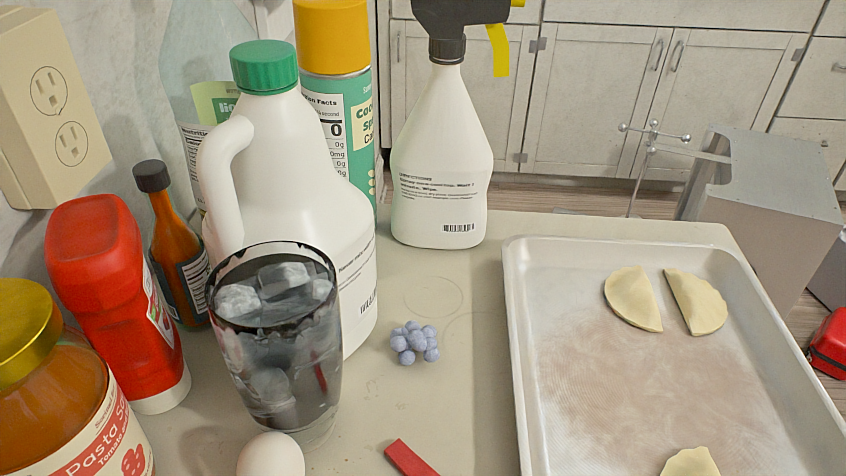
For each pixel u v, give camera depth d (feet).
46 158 1.178
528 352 1.539
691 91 6.525
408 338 1.490
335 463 1.288
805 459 1.312
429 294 1.738
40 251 1.337
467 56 6.474
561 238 1.843
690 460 1.277
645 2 5.937
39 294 0.931
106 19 1.531
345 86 1.575
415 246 1.910
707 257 1.825
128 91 1.655
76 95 1.259
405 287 1.761
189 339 1.576
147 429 1.349
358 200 1.362
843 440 1.274
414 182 1.742
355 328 1.481
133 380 1.215
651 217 7.215
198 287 1.502
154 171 1.299
